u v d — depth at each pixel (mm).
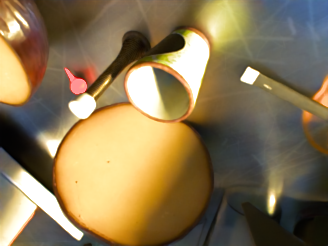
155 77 260
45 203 483
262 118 290
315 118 270
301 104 257
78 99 236
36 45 257
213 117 310
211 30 254
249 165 333
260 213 70
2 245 432
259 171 333
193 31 254
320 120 269
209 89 291
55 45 325
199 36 253
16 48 240
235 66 266
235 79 274
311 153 294
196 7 247
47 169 496
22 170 470
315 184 316
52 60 341
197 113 314
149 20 269
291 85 259
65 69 336
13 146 489
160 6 257
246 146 318
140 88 249
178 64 220
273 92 260
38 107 403
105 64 317
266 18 233
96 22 289
